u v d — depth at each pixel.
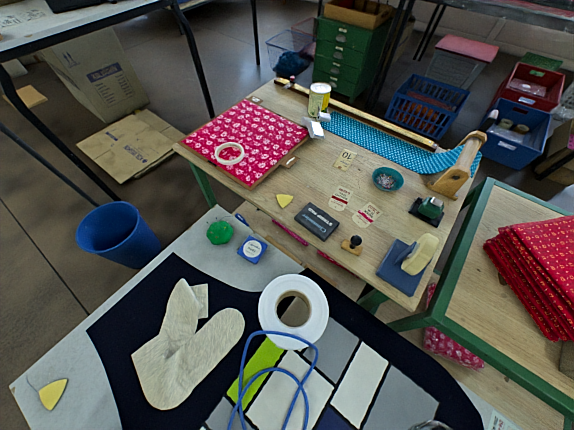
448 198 0.684
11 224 1.550
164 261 0.619
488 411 0.455
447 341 0.973
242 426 0.437
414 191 0.698
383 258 0.583
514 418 0.901
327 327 0.533
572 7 1.134
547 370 0.476
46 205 1.633
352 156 0.777
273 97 0.961
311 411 0.452
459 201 0.679
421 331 1.063
